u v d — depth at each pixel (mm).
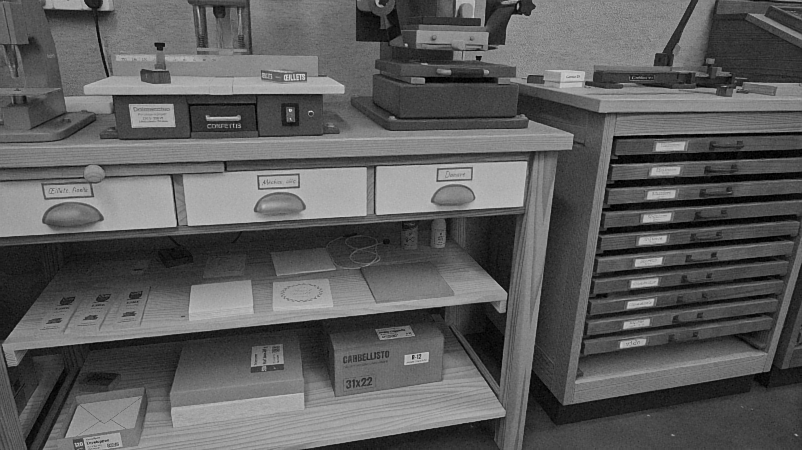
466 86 1203
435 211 1228
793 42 1628
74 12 1436
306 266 1521
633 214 1395
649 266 1466
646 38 1887
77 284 1388
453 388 1547
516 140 1172
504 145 1169
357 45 1649
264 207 1087
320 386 1540
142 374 1571
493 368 1890
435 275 1466
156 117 1012
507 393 1445
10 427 1133
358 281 1447
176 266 1509
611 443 1552
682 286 1640
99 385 1480
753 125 1396
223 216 1091
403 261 1582
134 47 1499
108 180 1014
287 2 1561
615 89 1493
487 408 1467
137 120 1005
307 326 1918
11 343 1123
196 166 1033
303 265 1527
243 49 1167
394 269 1497
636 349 1708
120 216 1040
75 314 1243
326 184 1123
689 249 1503
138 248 1680
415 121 1185
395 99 1208
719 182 1583
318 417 1416
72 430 1300
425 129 1196
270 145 1043
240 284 1361
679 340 1557
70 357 1616
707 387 1733
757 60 1755
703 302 1681
